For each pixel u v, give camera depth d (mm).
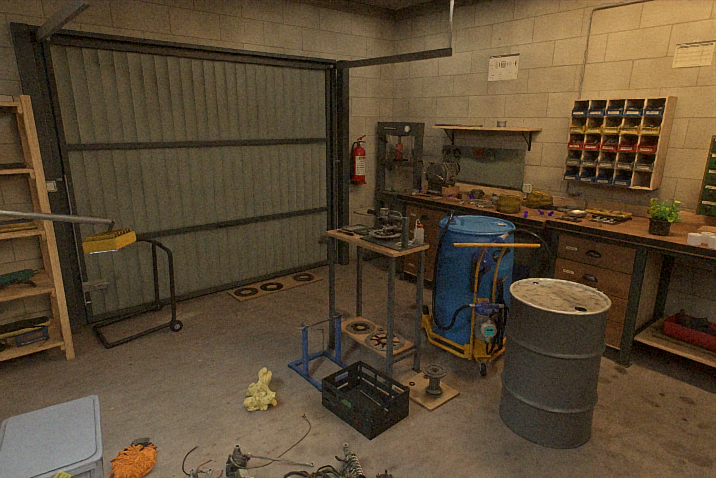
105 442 2333
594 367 2239
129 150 3580
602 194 3589
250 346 3278
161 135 3705
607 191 3558
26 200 3185
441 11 4471
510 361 2396
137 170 3644
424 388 2760
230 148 4094
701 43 2990
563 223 3189
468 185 4520
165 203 3833
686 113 3106
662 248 2758
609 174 3515
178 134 3789
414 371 2974
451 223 3124
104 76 3379
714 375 2989
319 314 3807
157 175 3748
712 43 2949
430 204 4102
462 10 4290
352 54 4680
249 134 4183
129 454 2190
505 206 3555
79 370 2976
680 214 3203
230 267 4335
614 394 2763
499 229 2962
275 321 3674
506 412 2465
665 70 3158
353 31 4632
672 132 3181
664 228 2832
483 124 4304
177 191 3876
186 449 2281
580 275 3201
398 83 5051
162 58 3602
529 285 2508
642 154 3267
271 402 2582
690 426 2498
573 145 3507
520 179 4068
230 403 2637
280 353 3184
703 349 2869
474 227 2984
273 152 4384
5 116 3025
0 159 3055
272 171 4417
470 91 4357
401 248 2649
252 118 4178
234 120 4072
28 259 3261
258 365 3032
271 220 4514
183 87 3743
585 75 3550
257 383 2626
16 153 3101
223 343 3319
